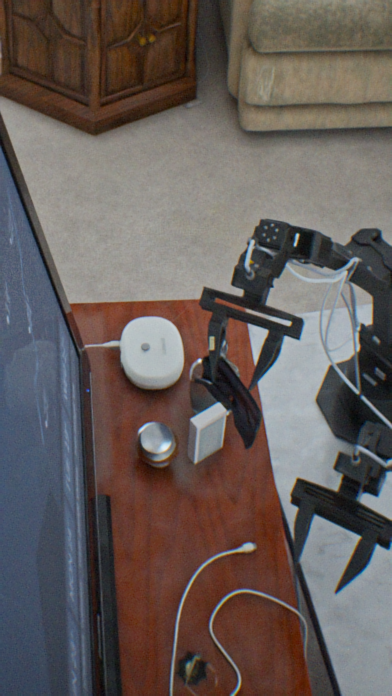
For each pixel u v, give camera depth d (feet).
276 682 5.720
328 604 6.675
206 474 6.539
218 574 6.120
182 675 5.745
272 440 7.445
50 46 11.410
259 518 6.343
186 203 10.944
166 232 10.689
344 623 6.595
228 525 6.317
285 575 6.110
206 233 10.672
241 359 7.090
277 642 5.860
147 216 10.835
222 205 10.918
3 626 4.168
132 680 5.740
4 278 5.254
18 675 4.234
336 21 10.563
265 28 10.592
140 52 11.378
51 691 4.651
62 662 4.923
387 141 11.492
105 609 5.951
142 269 10.380
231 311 5.699
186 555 6.198
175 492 6.463
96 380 7.000
